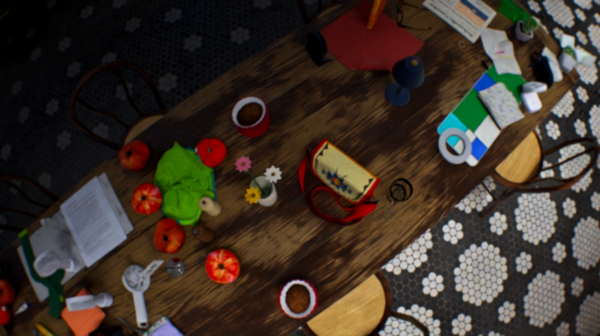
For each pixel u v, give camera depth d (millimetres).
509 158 1567
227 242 1194
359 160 1255
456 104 1304
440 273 1886
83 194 1234
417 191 1228
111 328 1089
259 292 1155
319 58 1280
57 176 2038
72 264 1125
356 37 1372
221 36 2246
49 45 2295
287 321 1132
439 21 1397
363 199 1028
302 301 1073
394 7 1411
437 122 1287
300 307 1069
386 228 1200
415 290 1867
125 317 1130
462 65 1345
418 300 1854
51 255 1010
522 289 1843
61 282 1153
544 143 2059
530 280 1854
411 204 1218
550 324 1776
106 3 2364
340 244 1190
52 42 2300
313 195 1229
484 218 1953
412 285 1874
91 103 2154
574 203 1958
